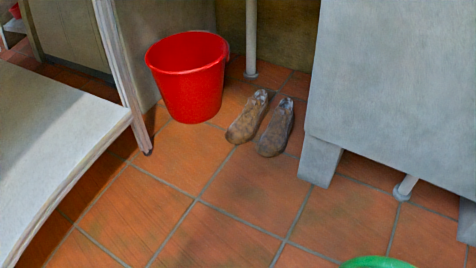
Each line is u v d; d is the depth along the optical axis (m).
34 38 1.381
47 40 1.316
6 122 0.824
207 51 1.140
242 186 0.951
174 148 1.052
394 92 0.556
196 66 1.197
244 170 0.993
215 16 1.350
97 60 1.198
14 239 0.539
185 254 0.793
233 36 1.410
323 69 0.605
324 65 0.597
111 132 0.803
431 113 0.540
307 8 1.130
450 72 0.458
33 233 0.596
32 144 0.752
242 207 0.900
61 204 0.875
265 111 1.148
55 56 1.394
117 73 0.750
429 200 0.906
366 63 0.545
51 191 0.645
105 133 0.782
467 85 0.453
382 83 0.557
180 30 1.163
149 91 1.145
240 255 0.796
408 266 0.470
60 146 0.748
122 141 1.073
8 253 0.510
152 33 1.022
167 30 1.091
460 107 0.492
